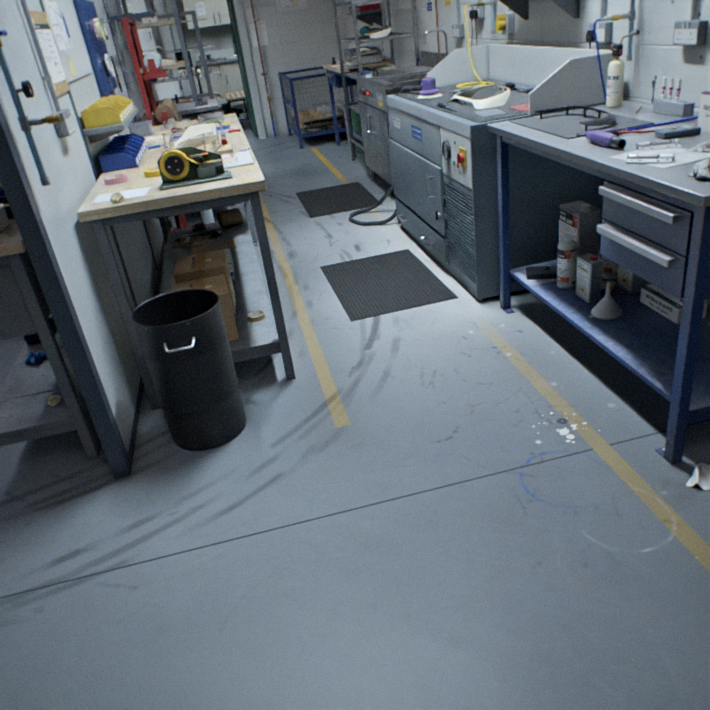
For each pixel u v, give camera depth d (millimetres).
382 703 1511
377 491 2169
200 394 2389
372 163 5710
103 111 2888
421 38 5722
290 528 2064
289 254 4433
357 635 1682
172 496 2280
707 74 2541
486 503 2054
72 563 2047
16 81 2065
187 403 2397
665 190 1796
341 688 1557
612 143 2189
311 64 8579
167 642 1737
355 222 4836
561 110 2831
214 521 2138
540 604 1696
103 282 2668
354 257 4218
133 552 2056
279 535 2042
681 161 1962
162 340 2268
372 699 1522
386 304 3486
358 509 2103
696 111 2641
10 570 2053
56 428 2464
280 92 8646
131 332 2645
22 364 2927
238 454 2453
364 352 3048
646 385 2521
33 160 2064
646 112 2683
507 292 3214
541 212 3200
